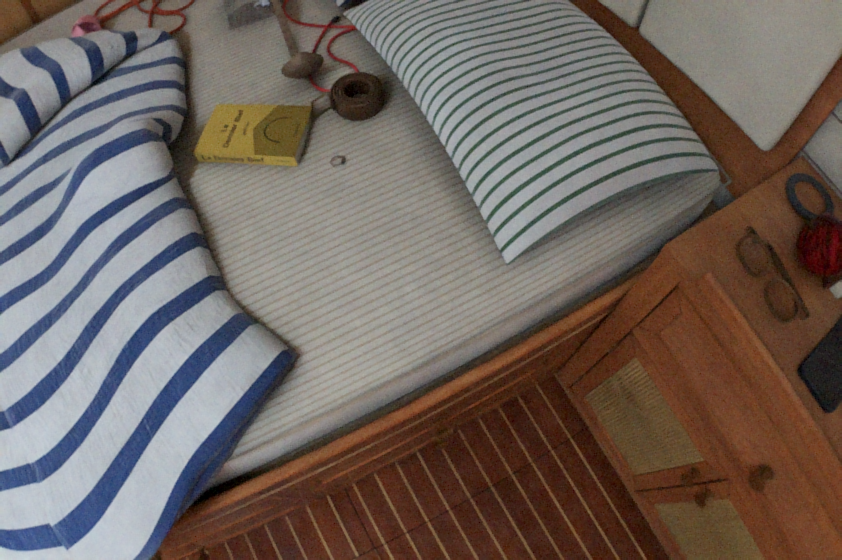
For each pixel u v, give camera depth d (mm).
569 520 1017
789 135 629
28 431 500
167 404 530
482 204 627
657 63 822
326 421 598
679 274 557
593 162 612
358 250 671
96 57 753
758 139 659
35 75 722
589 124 624
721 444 607
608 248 681
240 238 682
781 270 510
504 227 608
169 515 476
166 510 477
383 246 673
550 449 1099
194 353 553
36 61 738
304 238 681
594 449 1094
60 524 451
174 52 847
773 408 484
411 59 718
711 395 600
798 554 501
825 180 611
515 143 620
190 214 675
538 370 901
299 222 693
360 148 754
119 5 1025
